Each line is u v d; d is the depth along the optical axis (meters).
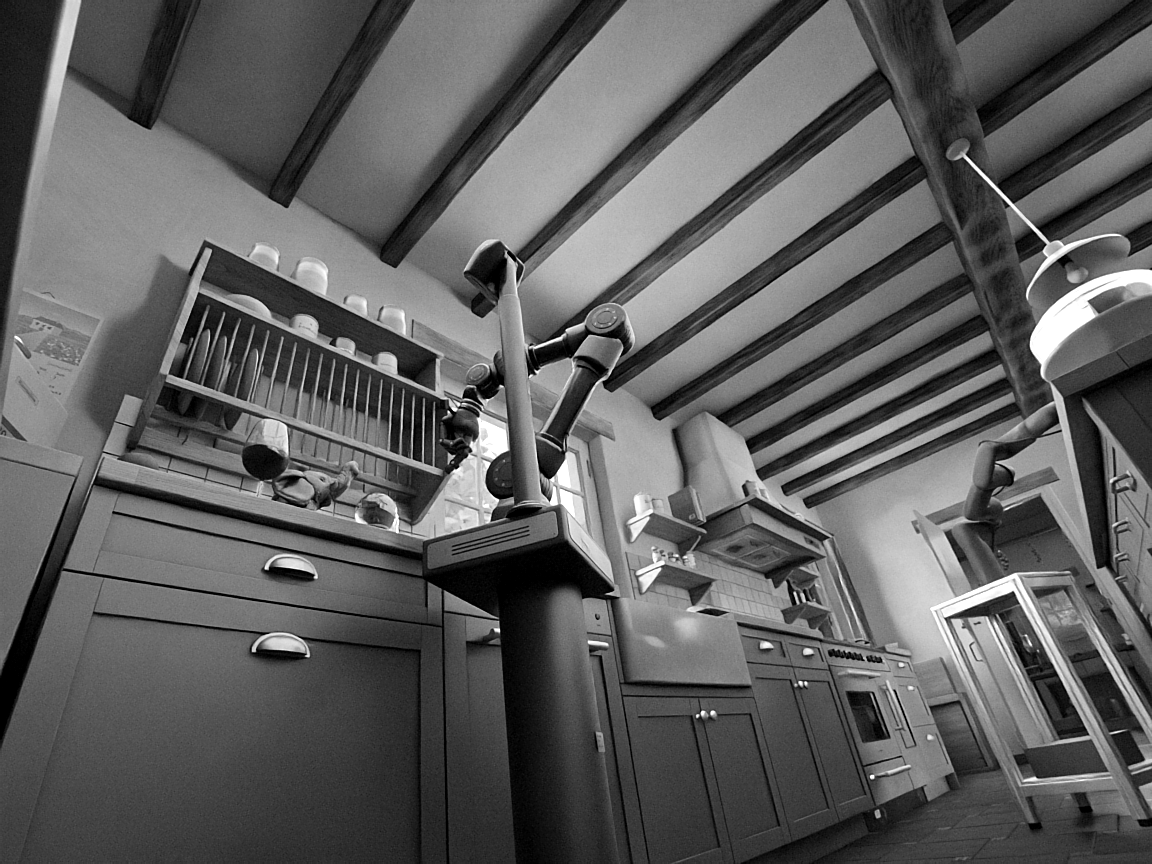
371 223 2.610
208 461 1.600
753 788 1.780
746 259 3.067
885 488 5.648
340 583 1.104
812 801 2.009
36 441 0.959
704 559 3.615
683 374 3.880
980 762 4.245
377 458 2.035
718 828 1.552
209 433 1.617
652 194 2.660
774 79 2.247
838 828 2.166
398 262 2.693
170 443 1.542
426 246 2.760
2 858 0.604
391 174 2.417
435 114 2.222
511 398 1.124
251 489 1.679
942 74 2.071
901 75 2.064
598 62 2.126
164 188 1.949
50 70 0.386
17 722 0.669
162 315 1.730
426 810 1.000
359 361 1.909
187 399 1.503
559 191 2.592
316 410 2.004
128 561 0.846
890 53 1.988
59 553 1.262
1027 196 2.876
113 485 0.874
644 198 2.674
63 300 1.524
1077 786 1.670
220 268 1.847
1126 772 1.571
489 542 0.971
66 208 1.647
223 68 1.968
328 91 1.999
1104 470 1.311
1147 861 1.186
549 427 1.266
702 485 3.769
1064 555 7.132
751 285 3.097
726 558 3.785
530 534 0.950
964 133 2.294
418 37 1.976
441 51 2.027
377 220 2.600
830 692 2.586
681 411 4.262
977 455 2.084
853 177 2.685
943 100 2.161
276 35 1.906
